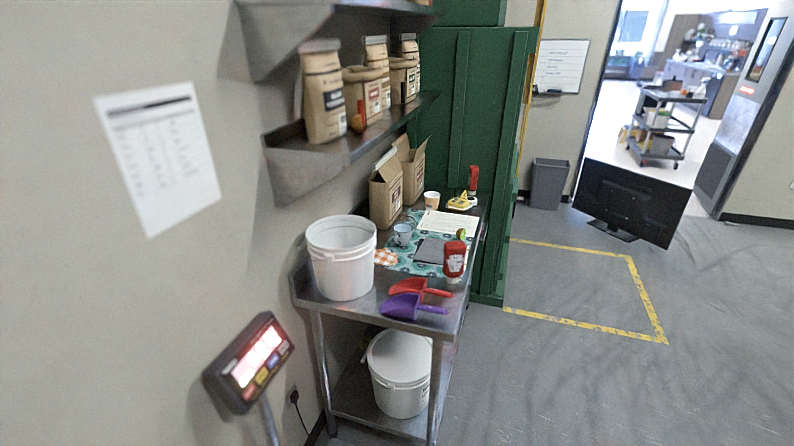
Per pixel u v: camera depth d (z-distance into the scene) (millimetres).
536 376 2046
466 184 2232
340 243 1426
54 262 597
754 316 2450
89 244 644
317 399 1692
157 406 835
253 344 1014
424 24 1817
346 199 1673
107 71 631
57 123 573
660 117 4748
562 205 3993
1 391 555
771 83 3080
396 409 1561
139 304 754
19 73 521
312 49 972
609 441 1722
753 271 2896
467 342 2271
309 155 1011
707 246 3229
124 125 670
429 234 1709
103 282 677
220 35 851
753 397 1919
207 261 916
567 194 4000
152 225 754
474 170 2011
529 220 3691
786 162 3258
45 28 541
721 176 3603
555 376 2045
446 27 1874
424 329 1181
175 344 858
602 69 3449
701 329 2350
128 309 733
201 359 946
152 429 831
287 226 1239
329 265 1210
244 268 1057
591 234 3432
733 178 3471
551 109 3660
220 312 988
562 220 3685
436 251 1570
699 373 2054
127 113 672
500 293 2562
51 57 553
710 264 2986
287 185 1095
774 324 2383
